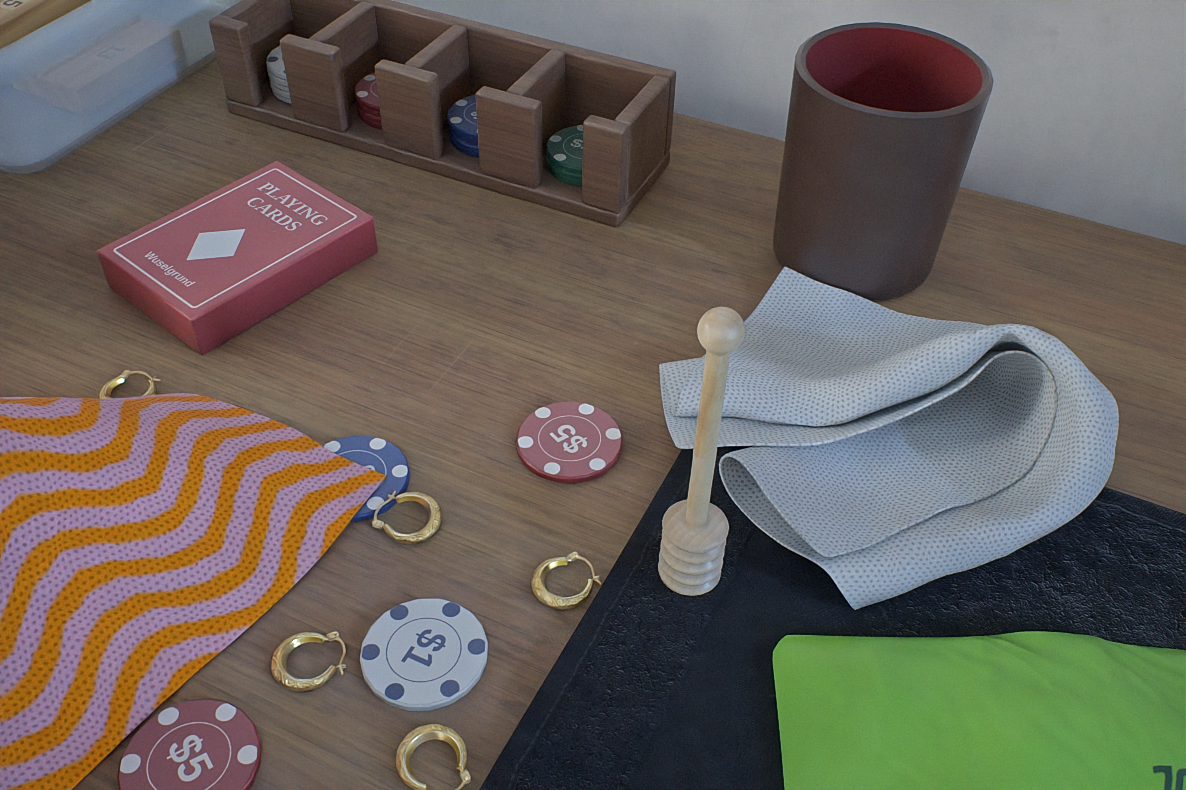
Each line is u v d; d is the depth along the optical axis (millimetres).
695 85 614
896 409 400
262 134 556
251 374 431
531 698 333
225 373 432
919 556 349
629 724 323
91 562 334
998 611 354
